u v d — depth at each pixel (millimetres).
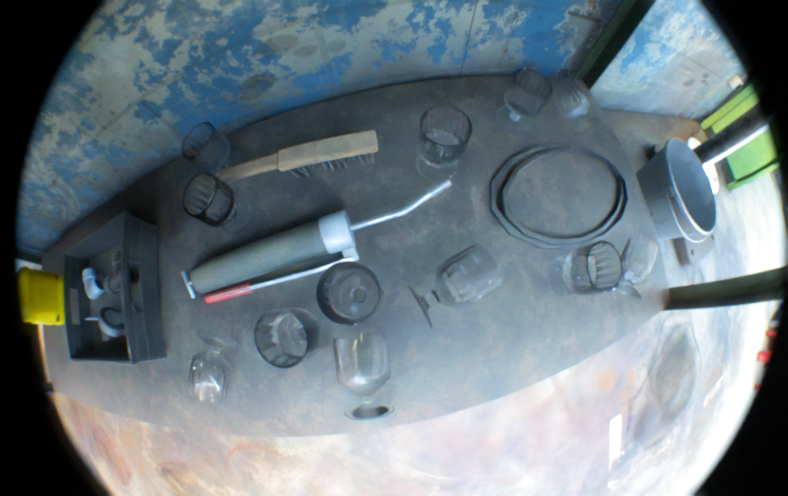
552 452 528
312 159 421
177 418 370
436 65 523
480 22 405
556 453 526
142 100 319
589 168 488
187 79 342
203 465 502
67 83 145
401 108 512
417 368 410
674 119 797
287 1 284
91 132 285
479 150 491
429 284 439
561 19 380
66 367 354
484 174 480
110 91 245
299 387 401
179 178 488
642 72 524
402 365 411
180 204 473
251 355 411
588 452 517
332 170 476
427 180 477
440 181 431
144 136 406
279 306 431
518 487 505
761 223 686
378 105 514
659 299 424
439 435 555
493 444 545
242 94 449
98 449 427
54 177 280
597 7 324
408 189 473
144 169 503
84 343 337
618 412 541
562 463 516
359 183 476
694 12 200
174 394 383
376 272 443
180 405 378
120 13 131
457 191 473
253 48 351
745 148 515
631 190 480
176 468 484
